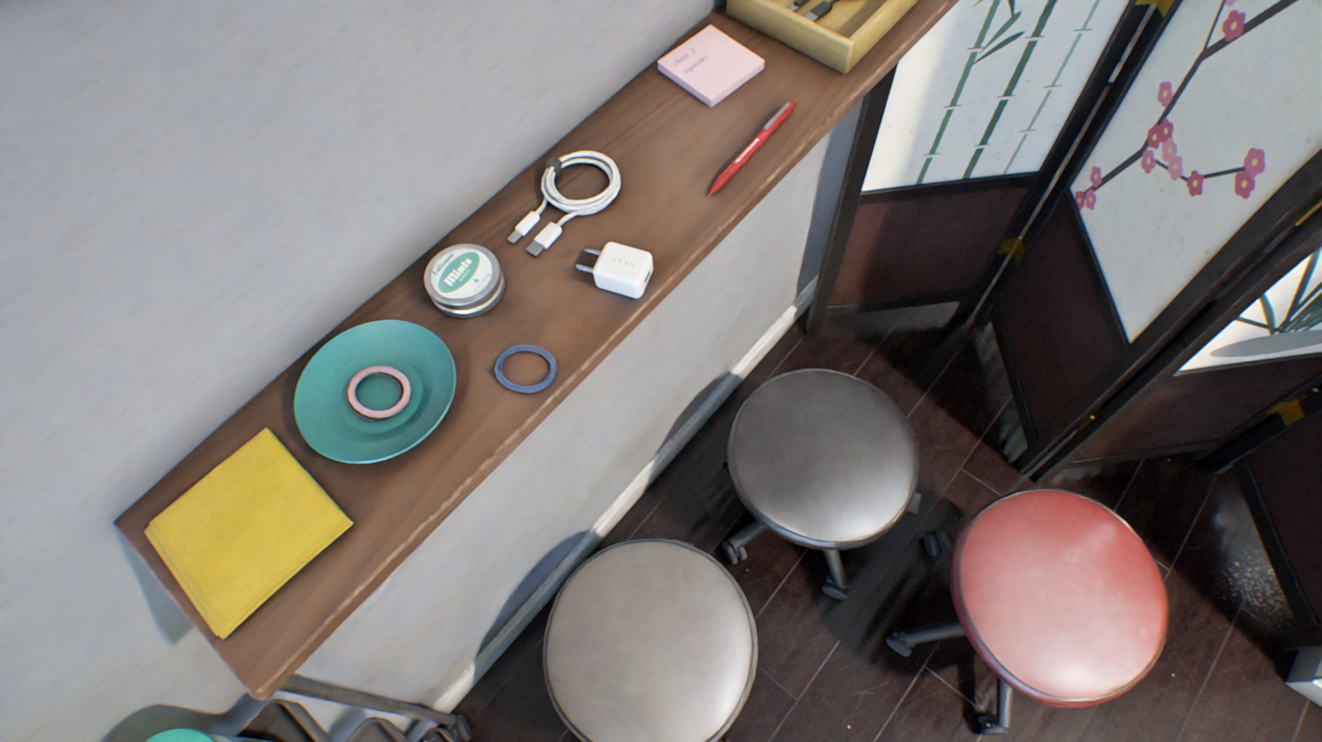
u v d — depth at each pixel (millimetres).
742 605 1234
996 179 1410
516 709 1469
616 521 1625
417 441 565
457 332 631
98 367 481
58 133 387
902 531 1611
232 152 474
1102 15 1106
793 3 796
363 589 536
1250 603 1517
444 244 674
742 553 1554
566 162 704
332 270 600
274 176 509
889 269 1645
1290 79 871
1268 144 906
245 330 565
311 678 964
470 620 1303
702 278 1237
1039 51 1158
